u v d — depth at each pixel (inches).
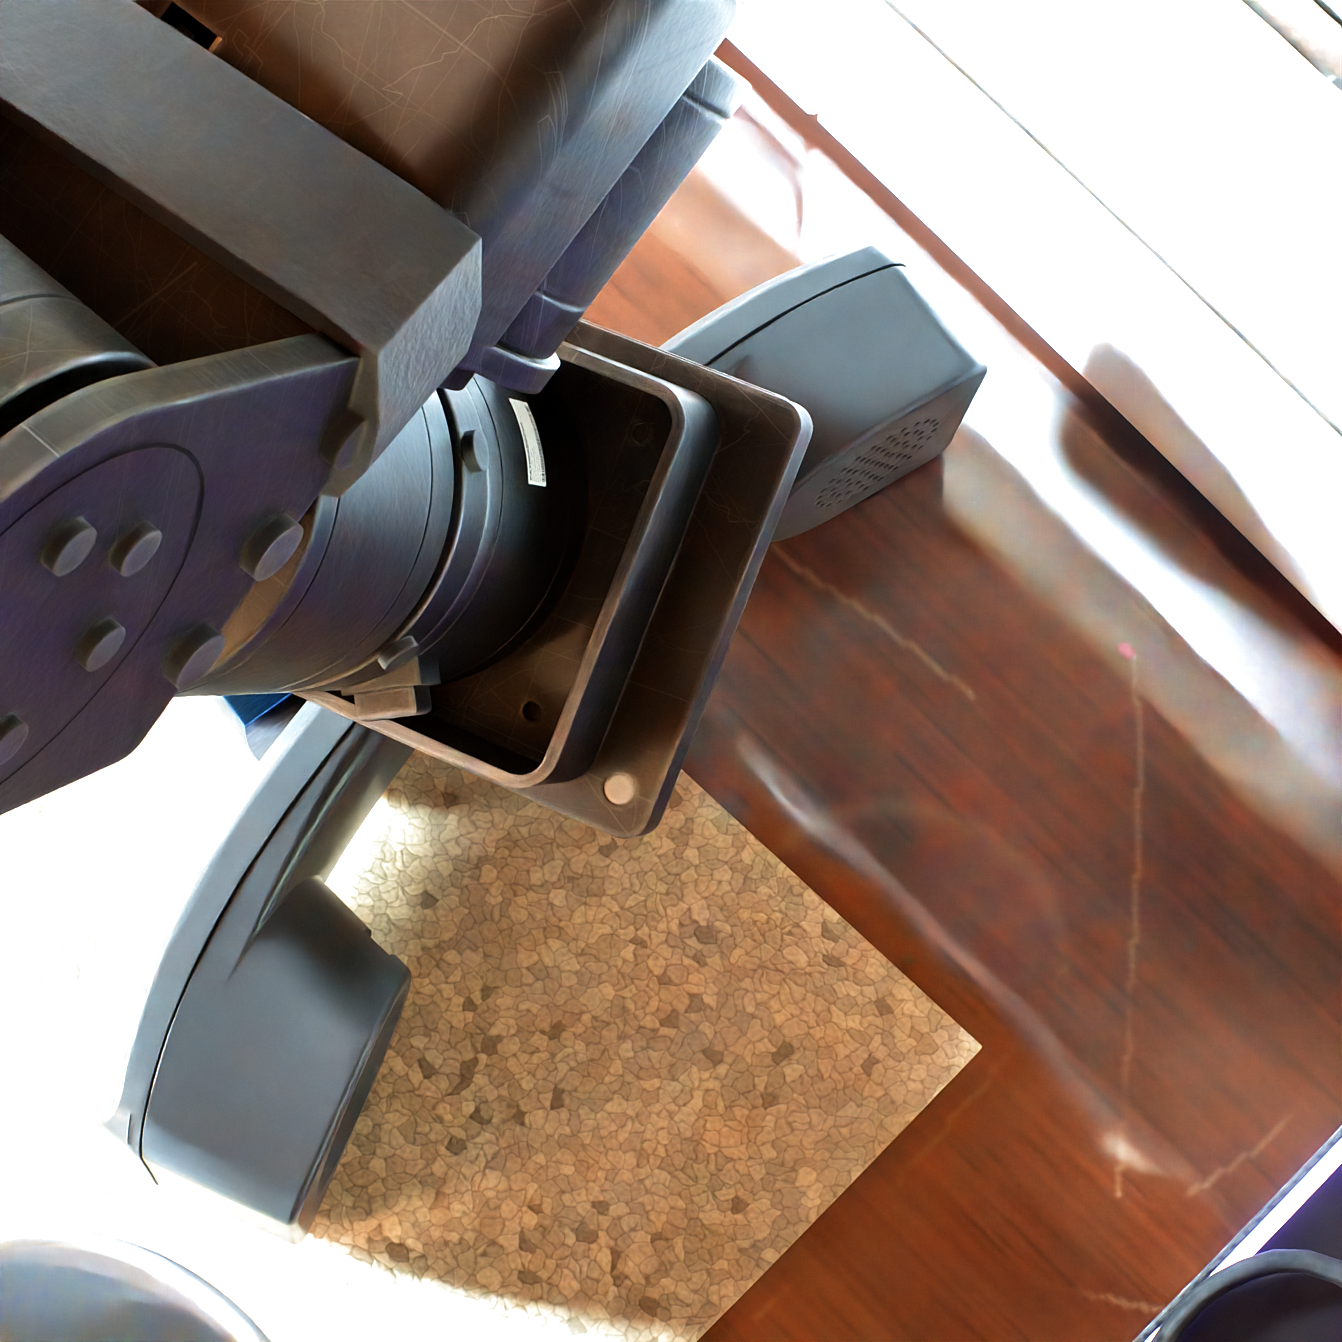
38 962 19.54
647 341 21.35
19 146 12.13
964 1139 19.47
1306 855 20.18
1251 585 20.84
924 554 20.85
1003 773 20.33
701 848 19.93
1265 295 19.33
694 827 19.97
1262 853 20.18
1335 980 19.89
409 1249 18.97
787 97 22.06
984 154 19.80
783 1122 19.32
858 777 20.29
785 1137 19.28
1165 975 19.87
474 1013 19.51
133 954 19.58
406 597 14.71
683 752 16.99
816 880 20.04
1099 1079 19.62
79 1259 14.95
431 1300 18.86
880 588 20.76
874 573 20.79
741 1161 19.22
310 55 12.22
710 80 13.30
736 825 19.99
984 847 20.15
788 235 21.67
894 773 20.31
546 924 19.72
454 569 15.13
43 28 11.78
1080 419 21.23
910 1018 19.57
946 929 19.95
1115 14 20.04
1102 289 19.77
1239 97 19.84
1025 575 20.82
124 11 11.99
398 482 14.12
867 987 19.63
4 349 10.10
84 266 12.06
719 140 21.92
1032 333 21.45
